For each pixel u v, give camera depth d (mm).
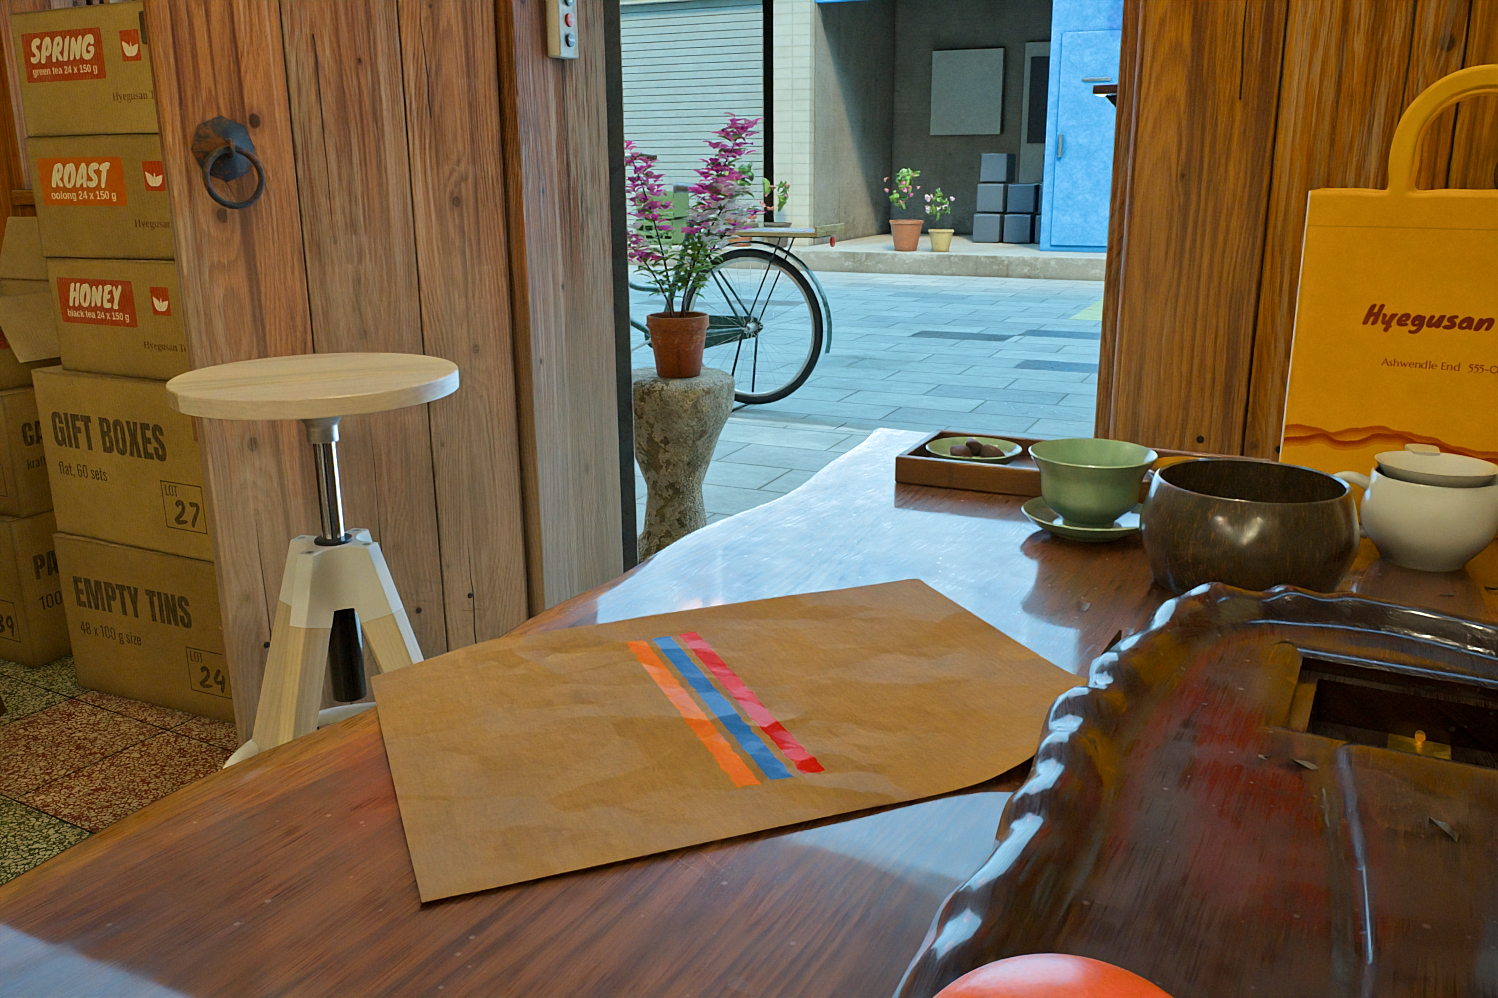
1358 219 899
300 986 421
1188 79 1683
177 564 2280
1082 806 433
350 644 1615
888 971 427
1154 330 1788
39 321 2530
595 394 2558
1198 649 586
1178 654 575
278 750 591
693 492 3104
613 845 502
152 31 1794
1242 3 1624
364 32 2006
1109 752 481
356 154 2037
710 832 511
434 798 541
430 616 2309
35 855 1886
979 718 616
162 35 1796
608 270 2551
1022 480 1023
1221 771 473
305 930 452
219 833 517
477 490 2326
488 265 2249
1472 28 1491
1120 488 883
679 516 3095
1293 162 1636
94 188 2158
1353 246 905
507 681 664
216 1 1838
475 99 2166
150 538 2298
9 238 2862
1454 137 1532
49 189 2203
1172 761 481
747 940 445
